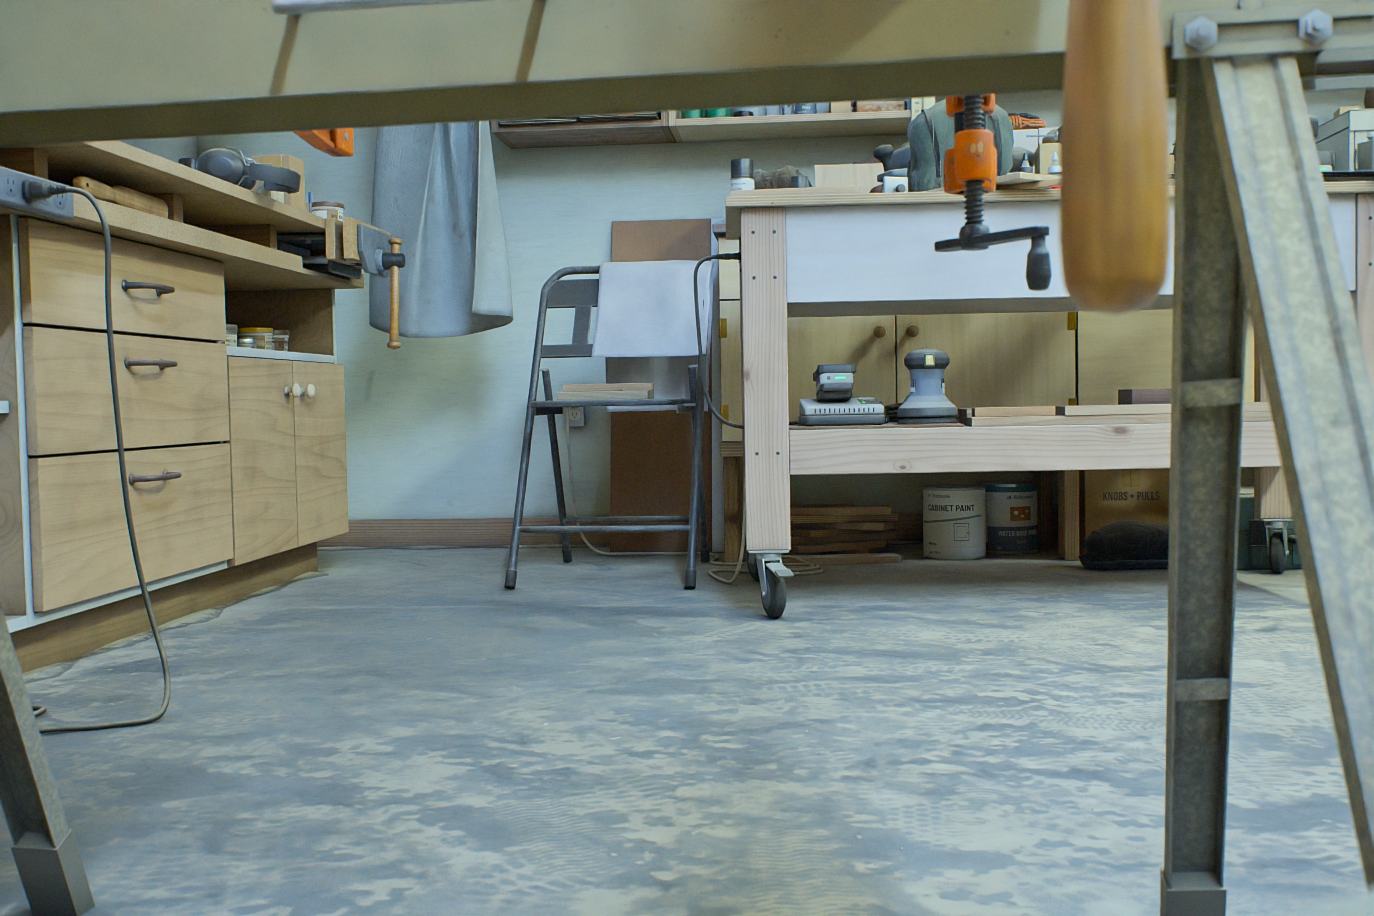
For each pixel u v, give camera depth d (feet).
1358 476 1.896
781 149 12.959
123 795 4.984
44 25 2.488
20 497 6.871
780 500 8.713
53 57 2.488
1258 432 8.600
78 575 7.269
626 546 12.614
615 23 2.323
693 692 6.546
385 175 11.884
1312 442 1.922
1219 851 3.188
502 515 13.345
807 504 12.493
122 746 5.710
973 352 11.114
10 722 3.557
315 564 11.607
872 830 4.416
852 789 4.881
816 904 3.782
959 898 3.806
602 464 13.238
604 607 9.294
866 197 8.545
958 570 10.882
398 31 2.384
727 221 9.313
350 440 13.442
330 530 11.167
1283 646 7.421
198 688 6.864
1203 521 2.831
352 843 4.387
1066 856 4.133
